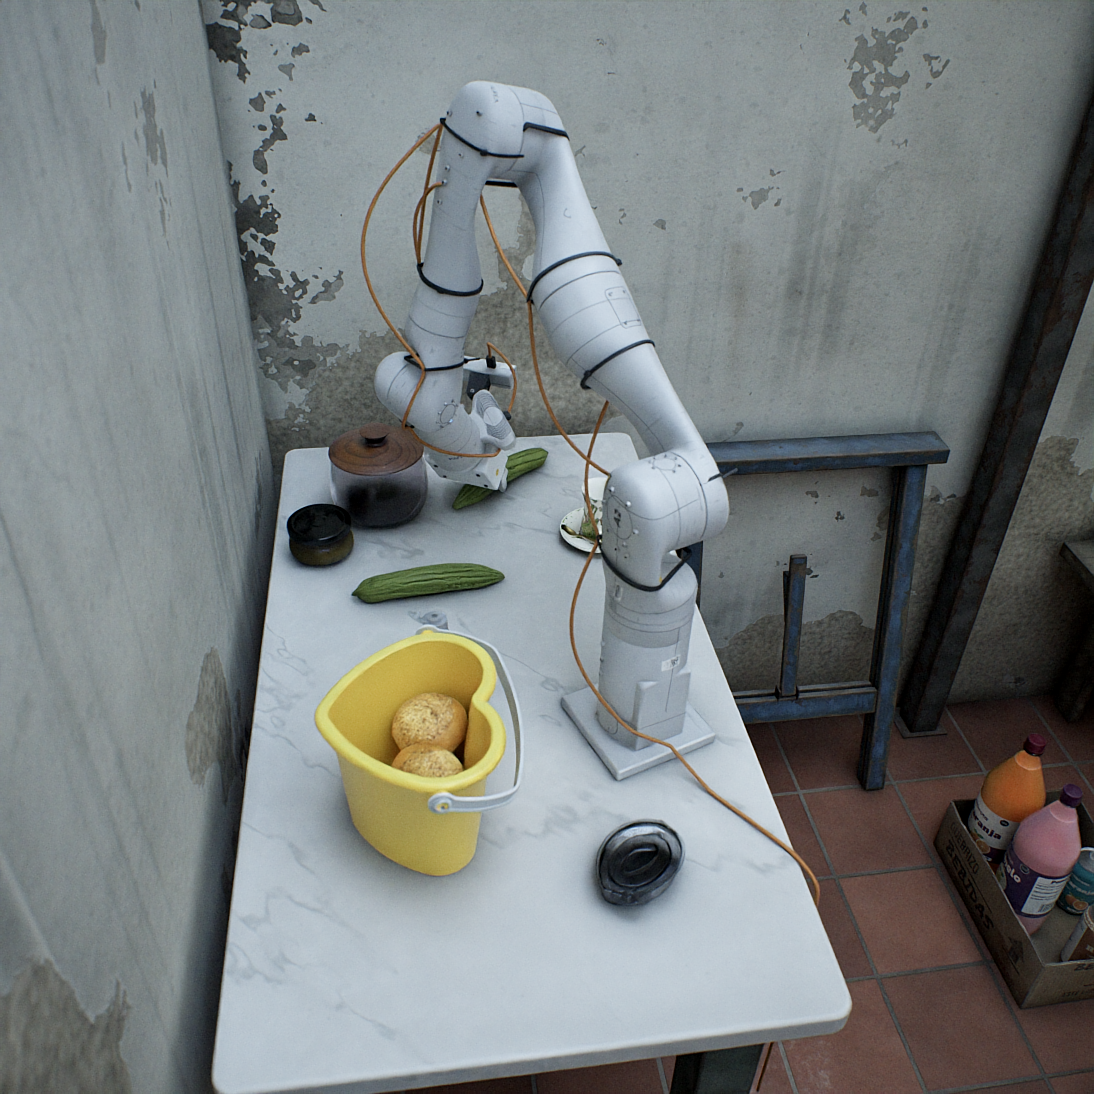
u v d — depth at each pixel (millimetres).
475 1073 853
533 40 1354
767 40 1394
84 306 733
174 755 912
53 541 641
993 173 1552
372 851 1013
